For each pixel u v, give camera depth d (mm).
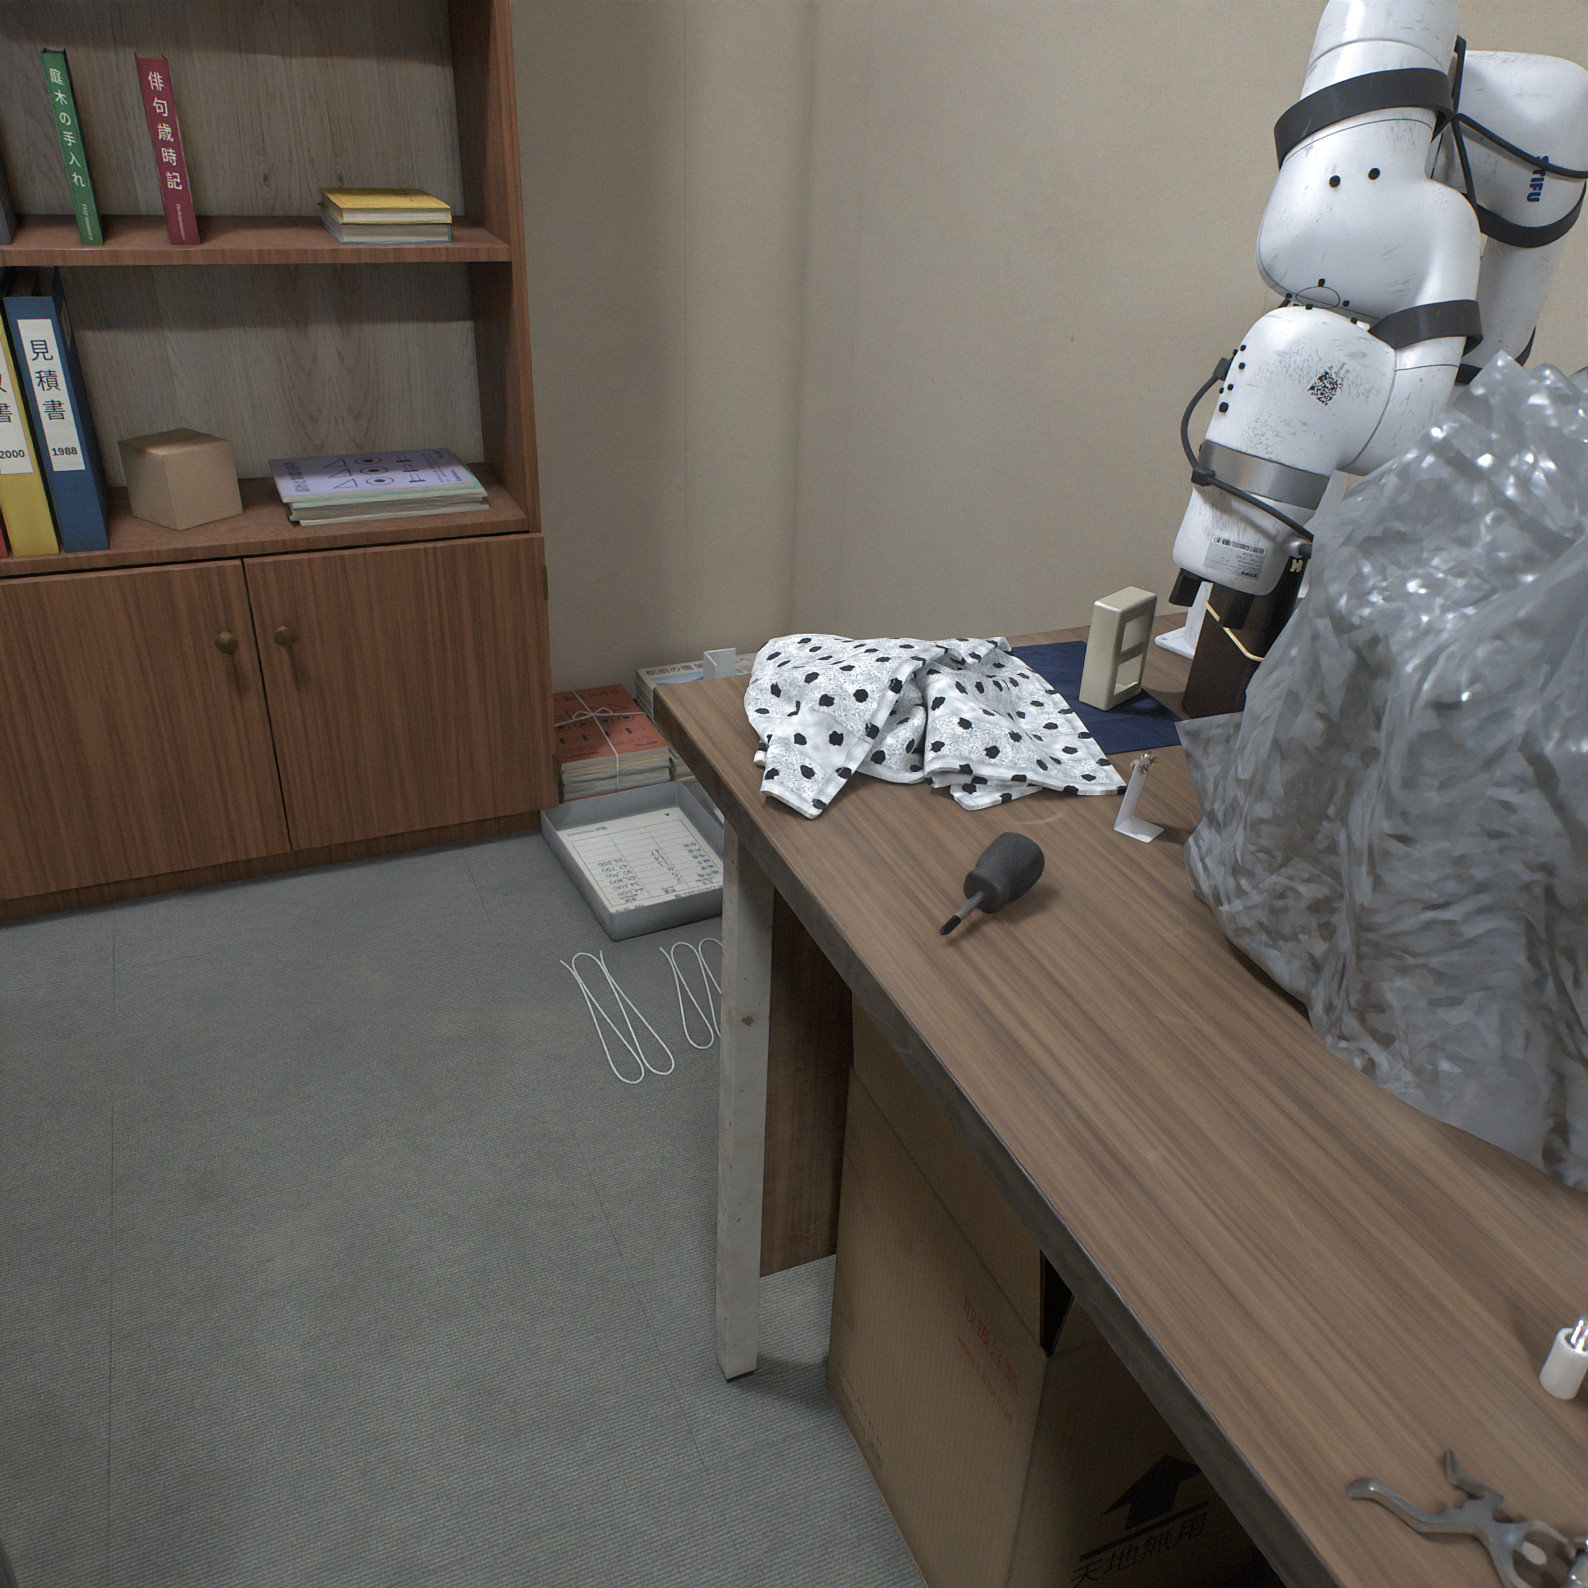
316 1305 1427
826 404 2319
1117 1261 599
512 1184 1582
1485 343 976
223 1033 1791
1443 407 799
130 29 1798
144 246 1675
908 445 2075
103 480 1939
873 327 2118
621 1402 1342
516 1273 1472
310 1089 1706
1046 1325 1433
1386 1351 566
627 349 2262
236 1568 1192
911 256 1976
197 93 1856
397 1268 1472
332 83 1911
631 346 2262
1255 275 1361
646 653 2539
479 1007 1857
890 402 2106
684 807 2321
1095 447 1645
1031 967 784
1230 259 1389
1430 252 791
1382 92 790
